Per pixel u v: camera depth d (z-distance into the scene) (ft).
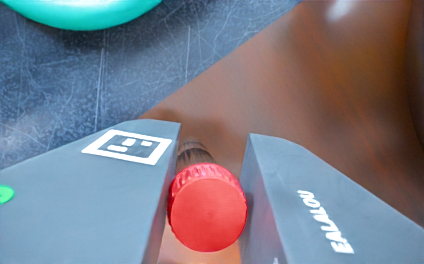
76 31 0.557
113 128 0.301
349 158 0.611
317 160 0.301
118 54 0.566
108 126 0.574
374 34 0.597
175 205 0.256
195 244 0.260
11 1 0.501
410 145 0.620
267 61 0.582
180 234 0.259
